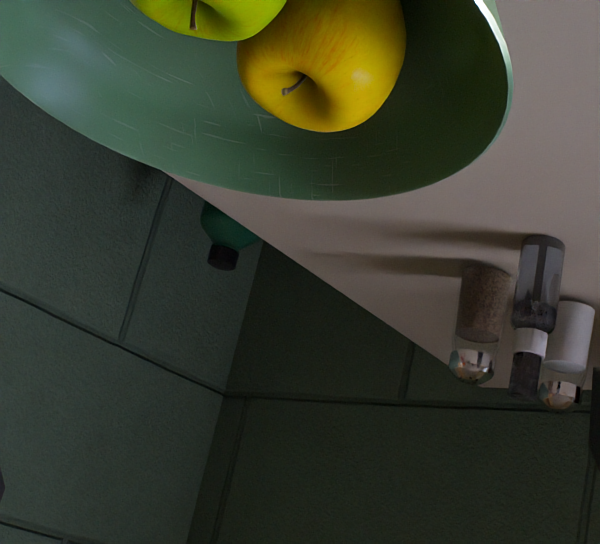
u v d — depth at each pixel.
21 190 1.007
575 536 0.858
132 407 1.120
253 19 0.313
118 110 0.433
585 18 0.370
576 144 0.466
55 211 1.043
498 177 0.521
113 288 1.106
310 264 0.727
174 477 1.169
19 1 0.376
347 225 0.637
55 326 1.036
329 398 1.128
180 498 1.175
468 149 0.368
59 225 1.047
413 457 1.016
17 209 1.002
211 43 0.428
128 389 1.117
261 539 1.102
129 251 1.129
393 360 1.091
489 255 0.629
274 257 1.299
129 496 1.108
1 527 0.961
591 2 0.360
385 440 1.049
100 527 1.069
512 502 0.917
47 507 1.011
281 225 0.664
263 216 0.656
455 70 0.372
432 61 0.381
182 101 0.444
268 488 1.129
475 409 0.991
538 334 0.556
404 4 0.372
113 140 0.434
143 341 1.140
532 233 0.580
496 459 0.949
